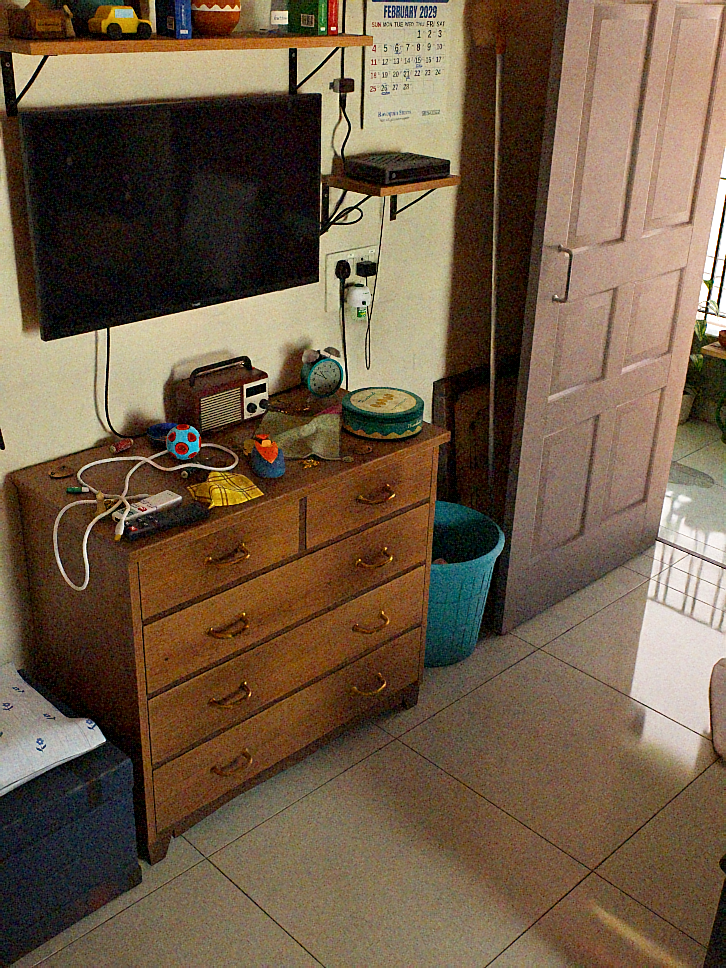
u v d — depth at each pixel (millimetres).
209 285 2322
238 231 2329
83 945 2108
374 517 2425
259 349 2594
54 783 2035
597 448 3163
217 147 2217
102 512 2033
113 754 2114
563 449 3036
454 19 2685
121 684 2127
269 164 2327
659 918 2214
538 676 2968
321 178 2551
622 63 2619
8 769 1963
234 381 2419
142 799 2213
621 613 3277
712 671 2985
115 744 2233
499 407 3315
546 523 3108
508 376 3313
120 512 2023
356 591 2470
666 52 2728
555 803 2513
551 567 3207
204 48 1980
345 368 2828
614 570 3514
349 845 2372
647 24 2645
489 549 3045
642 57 2676
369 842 2382
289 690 2418
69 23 1896
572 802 2518
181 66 2184
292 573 2290
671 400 3395
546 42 2964
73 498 2109
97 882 2152
